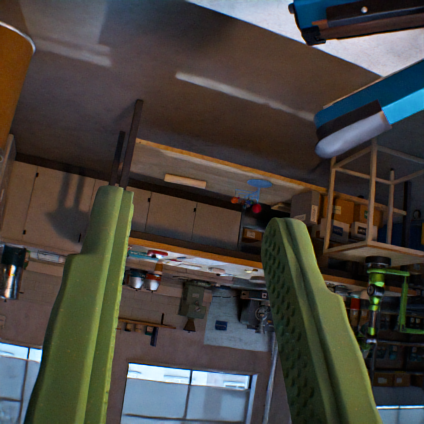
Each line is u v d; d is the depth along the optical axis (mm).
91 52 2389
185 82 2606
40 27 2181
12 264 4321
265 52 2182
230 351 5447
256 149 3486
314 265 134
